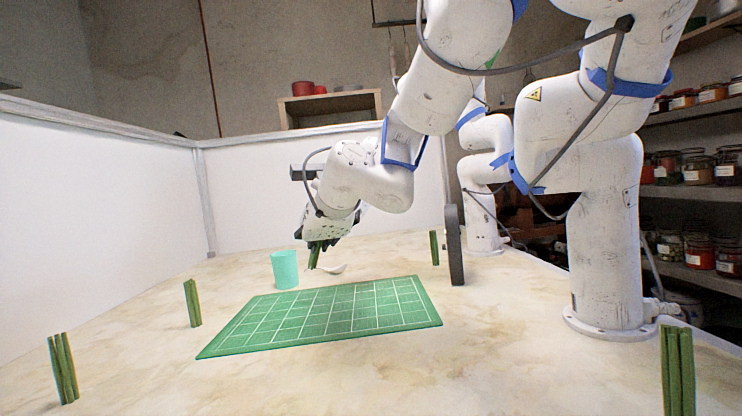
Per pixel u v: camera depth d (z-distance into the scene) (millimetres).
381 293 754
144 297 970
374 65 2124
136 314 826
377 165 501
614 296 465
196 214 1424
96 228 881
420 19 348
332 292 802
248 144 1501
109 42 1988
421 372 444
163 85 2031
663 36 298
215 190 1507
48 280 731
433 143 1562
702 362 395
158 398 458
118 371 547
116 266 934
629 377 385
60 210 782
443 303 663
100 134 937
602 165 451
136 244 1027
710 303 1781
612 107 370
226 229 1523
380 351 510
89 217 863
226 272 1159
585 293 490
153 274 1090
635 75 335
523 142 436
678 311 471
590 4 267
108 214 929
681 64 1774
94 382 521
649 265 1680
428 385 415
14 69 1525
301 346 557
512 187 1848
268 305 766
